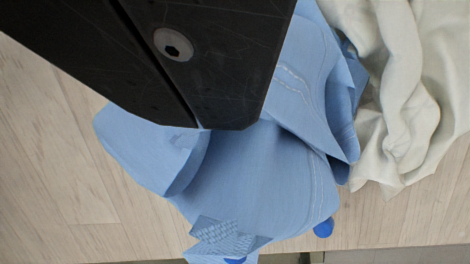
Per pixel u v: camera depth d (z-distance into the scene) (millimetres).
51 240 235
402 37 148
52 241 236
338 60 155
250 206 90
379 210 256
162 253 255
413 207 259
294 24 105
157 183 83
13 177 203
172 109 60
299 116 110
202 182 100
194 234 79
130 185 216
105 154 201
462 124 190
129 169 104
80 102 181
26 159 197
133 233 240
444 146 198
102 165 205
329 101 177
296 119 107
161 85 52
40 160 198
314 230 136
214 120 63
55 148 195
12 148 192
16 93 175
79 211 223
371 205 252
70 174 206
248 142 95
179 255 259
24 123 184
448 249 1627
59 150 196
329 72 158
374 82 181
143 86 53
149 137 78
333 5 142
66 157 199
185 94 55
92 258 250
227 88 53
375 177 174
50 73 171
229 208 90
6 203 213
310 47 114
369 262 1613
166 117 63
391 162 170
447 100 190
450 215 269
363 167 177
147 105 59
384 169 175
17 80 171
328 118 183
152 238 245
